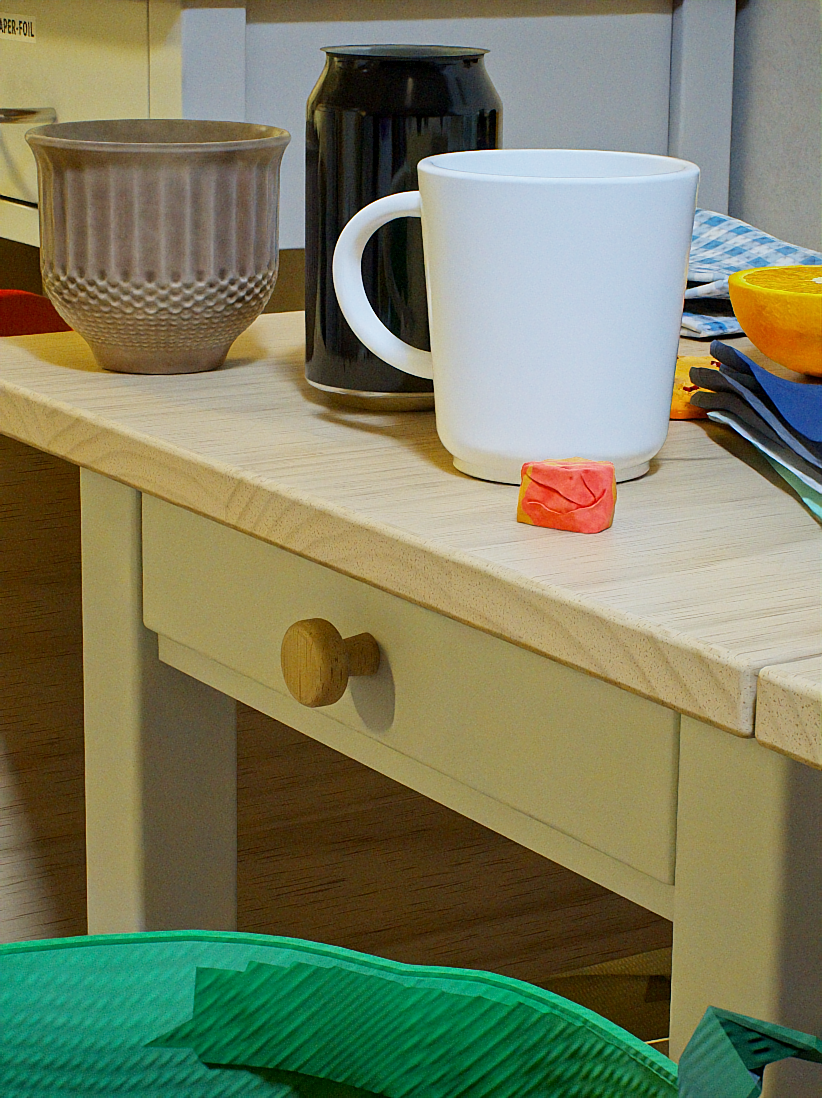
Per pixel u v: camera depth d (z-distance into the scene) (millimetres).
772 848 739
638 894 809
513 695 836
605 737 799
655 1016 1795
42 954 494
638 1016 1790
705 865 764
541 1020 472
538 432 825
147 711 1052
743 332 1104
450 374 837
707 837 761
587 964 1318
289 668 896
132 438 912
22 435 983
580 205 803
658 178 811
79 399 962
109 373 1010
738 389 877
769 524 793
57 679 1133
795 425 836
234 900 1091
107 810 1078
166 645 1042
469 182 811
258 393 976
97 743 1079
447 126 917
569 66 1830
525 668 829
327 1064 497
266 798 1200
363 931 1243
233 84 1687
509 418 827
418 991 484
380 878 1242
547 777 826
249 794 1195
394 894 1248
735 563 749
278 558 946
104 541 1052
